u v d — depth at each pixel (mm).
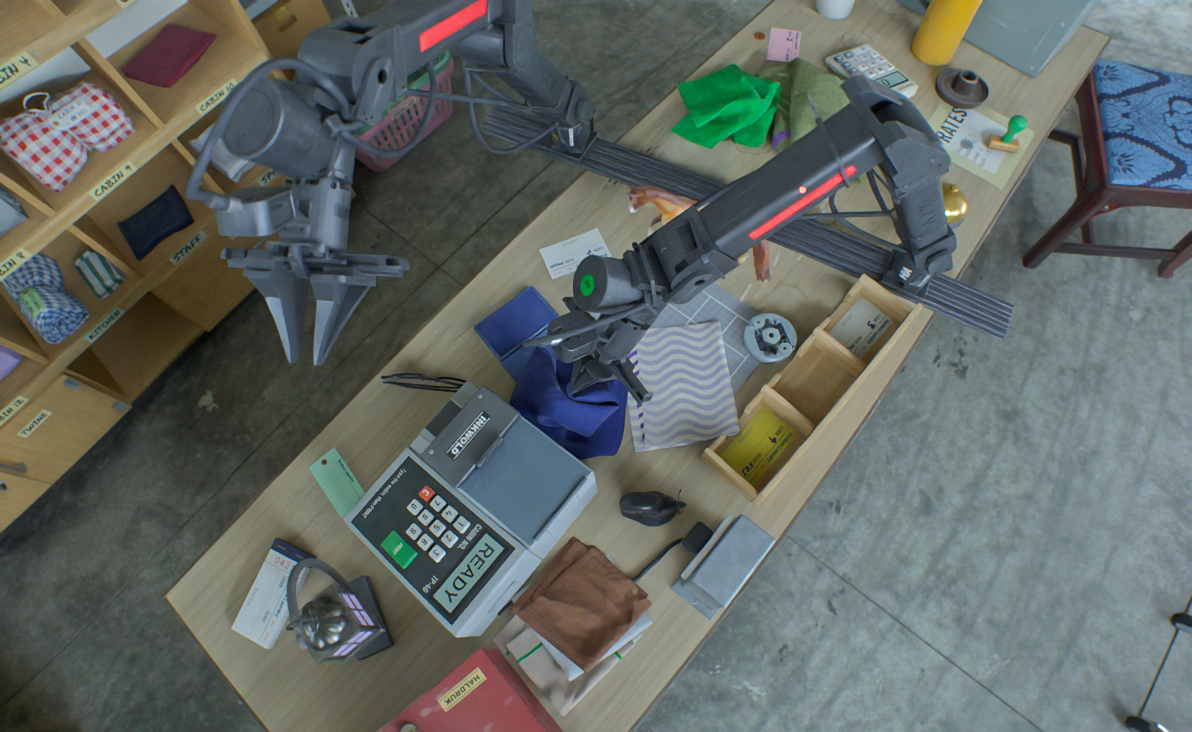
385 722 735
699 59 2408
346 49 464
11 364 1537
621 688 737
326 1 2747
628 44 2466
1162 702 1430
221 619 796
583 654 730
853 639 1554
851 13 1180
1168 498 1623
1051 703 1448
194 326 1944
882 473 1721
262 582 799
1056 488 1661
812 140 570
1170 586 1533
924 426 1765
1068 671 1473
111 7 1206
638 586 779
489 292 969
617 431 865
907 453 1738
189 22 1620
